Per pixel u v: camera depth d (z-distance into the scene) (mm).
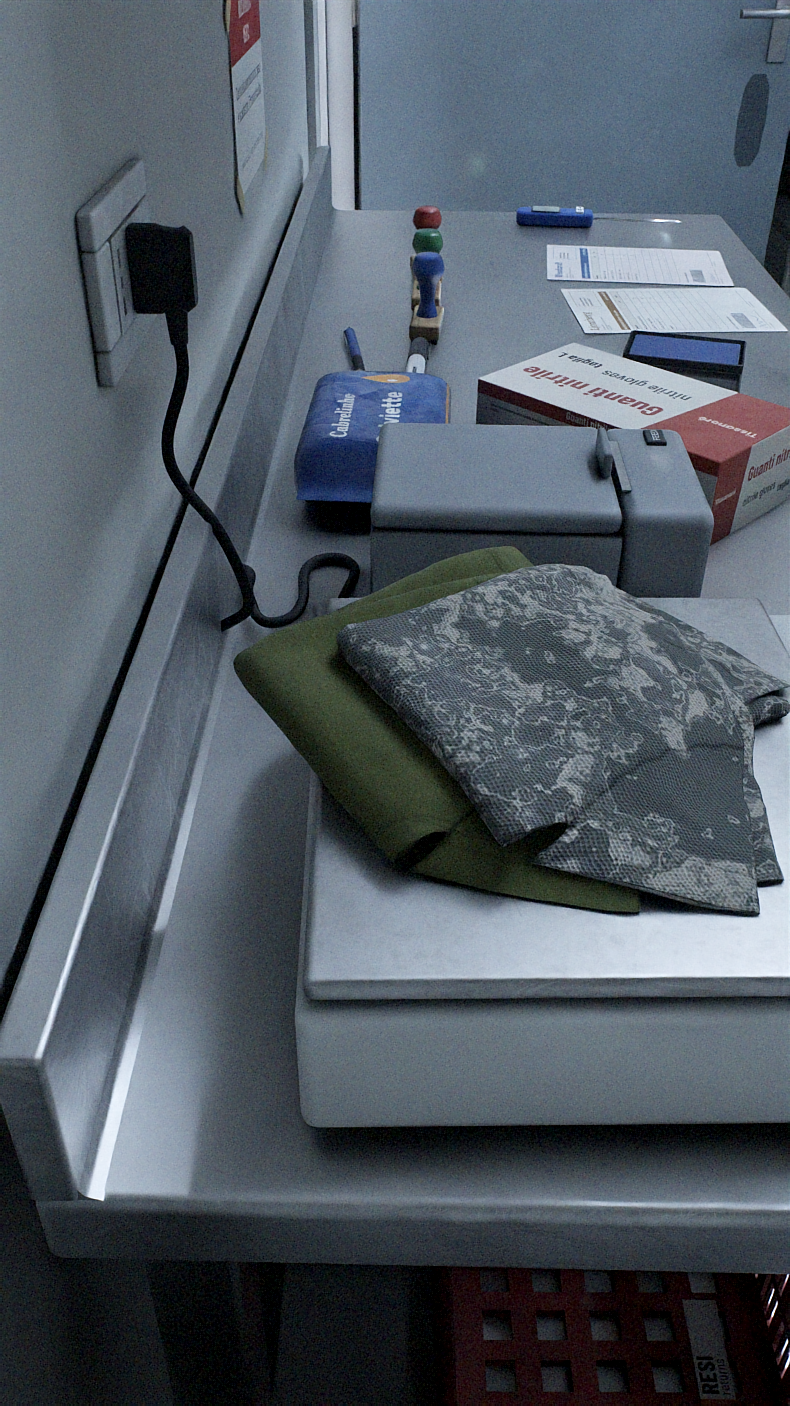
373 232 1498
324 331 1180
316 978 387
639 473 675
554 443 709
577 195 2715
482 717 443
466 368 1097
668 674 487
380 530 647
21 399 451
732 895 415
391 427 727
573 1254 424
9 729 444
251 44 1046
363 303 1256
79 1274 555
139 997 485
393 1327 1043
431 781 432
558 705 456
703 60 2588
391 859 424
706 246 1455
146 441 666
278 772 608
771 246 3216
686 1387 992
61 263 499
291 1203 414
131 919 484
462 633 491
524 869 420
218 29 883
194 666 618
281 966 501
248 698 662
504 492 653
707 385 883
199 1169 423
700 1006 394
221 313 920
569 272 1353
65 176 503
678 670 493
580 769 434
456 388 1055
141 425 653
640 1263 427
